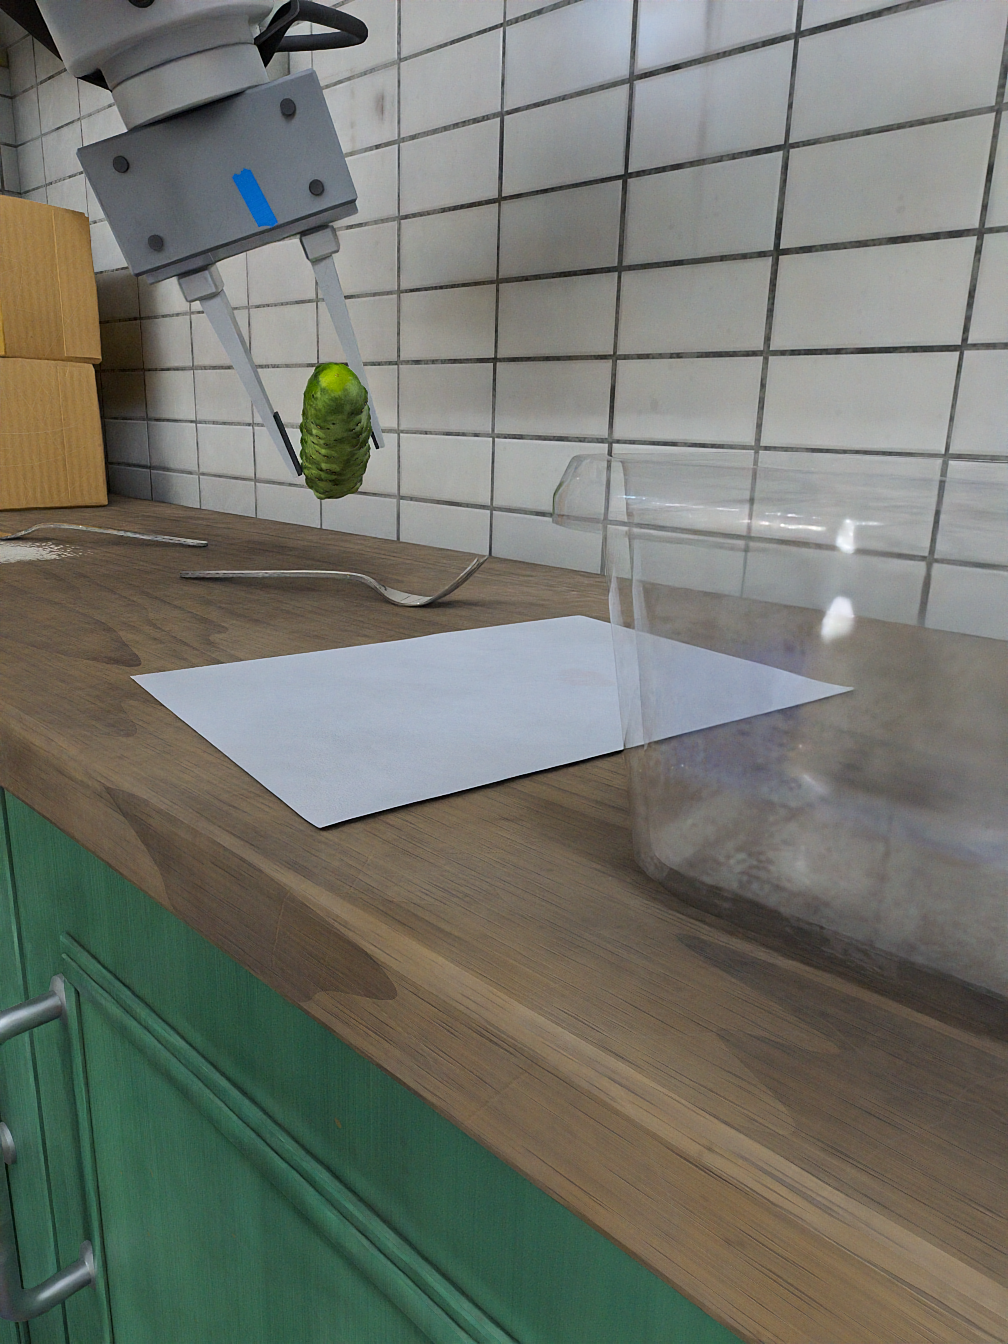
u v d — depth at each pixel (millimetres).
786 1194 115
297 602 457
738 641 402
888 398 456
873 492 469
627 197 536
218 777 235
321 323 744
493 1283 184
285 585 501
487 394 635
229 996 242
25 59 1012
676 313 527
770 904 181
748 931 171
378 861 193
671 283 526
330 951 176
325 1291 227
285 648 367
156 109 362
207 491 906
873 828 217
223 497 888
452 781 235
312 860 193
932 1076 134
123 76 360
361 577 469
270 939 191
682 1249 127
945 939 170
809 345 478
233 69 364
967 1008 150
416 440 691
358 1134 209
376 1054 171
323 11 402
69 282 816
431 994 157
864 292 455
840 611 491
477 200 612
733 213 494
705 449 529
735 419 513
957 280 426
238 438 853
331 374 383
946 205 424
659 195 522
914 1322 105
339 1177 219
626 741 268
